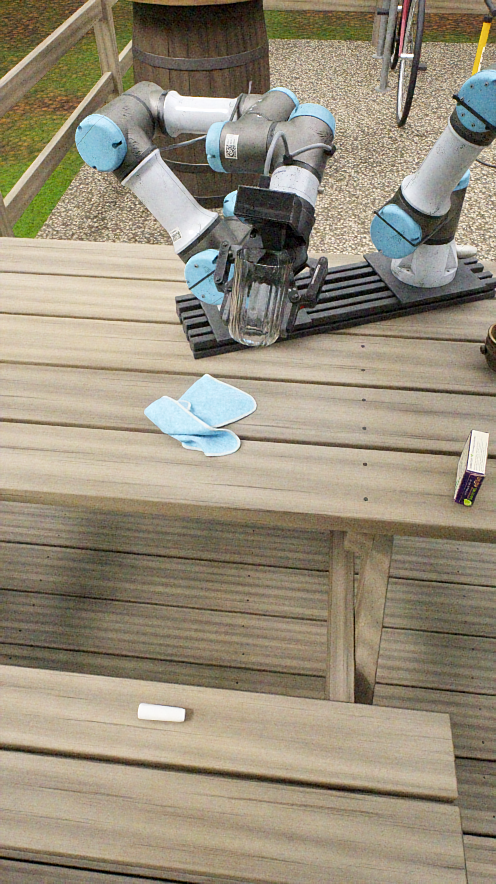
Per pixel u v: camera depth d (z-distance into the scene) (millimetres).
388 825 892
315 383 1109
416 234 1028
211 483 945
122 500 934
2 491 952
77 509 1833
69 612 1610
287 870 857
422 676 1488
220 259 769
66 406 1063
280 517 921
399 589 1645
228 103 898
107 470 965
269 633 1565
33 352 1163
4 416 1050
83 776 940
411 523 896
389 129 3722
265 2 4711
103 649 1541
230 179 2960
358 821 896
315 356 1147
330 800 915
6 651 1540
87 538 1764
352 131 3707
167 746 968
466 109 865
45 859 1246
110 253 1398
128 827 894
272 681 1483
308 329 1176
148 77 2676
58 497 947
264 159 804
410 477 949
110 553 1730
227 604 1621
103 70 3545
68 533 1776
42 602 1630
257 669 1509
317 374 1113
